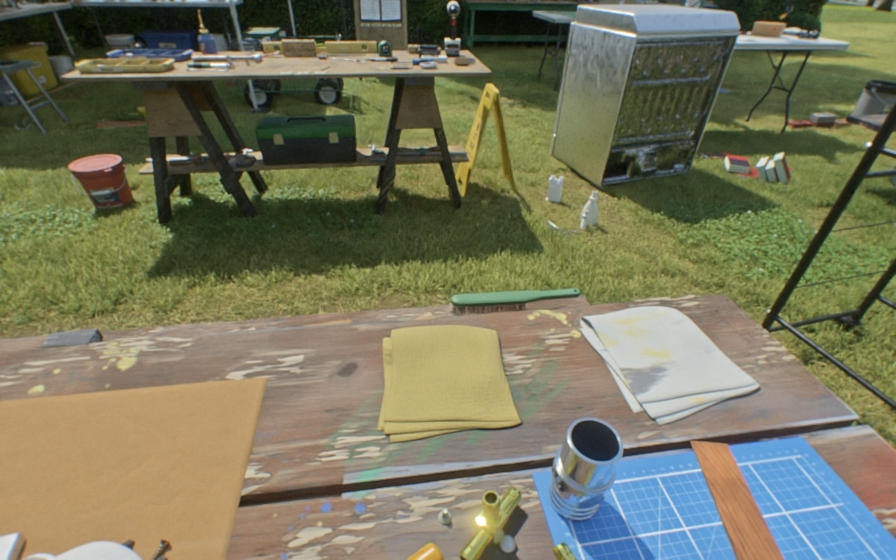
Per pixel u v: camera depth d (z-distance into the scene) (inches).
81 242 84.14
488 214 95.28
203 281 76.22
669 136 108.42
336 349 21.95
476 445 17.74
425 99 83.38
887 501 16.14
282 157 90.70
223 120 92.98
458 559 14.31
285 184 106.64
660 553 14.46
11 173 109.45
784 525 15.27
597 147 107.05
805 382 20.77
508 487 16.33
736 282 77.63
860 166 46.42
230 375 20.42
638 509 15.64
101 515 15.17
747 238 90.17
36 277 74.24
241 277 75.90
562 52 275.53
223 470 16.61
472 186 109.17
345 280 77.54
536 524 15.26
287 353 21.65
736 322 24.22
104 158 96.66
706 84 103.15
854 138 146.34
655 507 15.70
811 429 19.17
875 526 15.29
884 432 54.03
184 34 216.33
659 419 18.83
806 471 16.95
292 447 17.48
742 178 117.09
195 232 88.67
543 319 24.12
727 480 16.47
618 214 100.27
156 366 20.77
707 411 19.30
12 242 83.09
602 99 102.00
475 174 115.55
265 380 20.22
